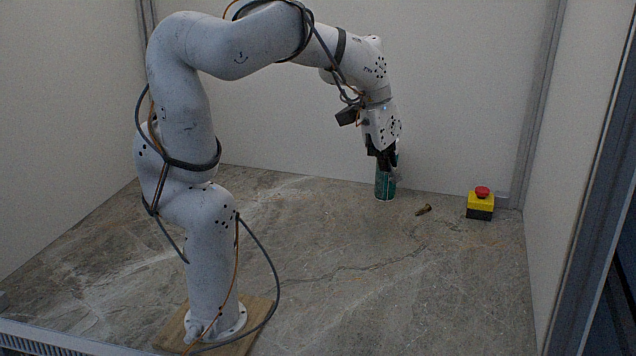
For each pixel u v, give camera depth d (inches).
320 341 41.00
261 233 54.32
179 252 37.50
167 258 50.35
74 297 45.27
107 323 42.52
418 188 62.75
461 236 54.19
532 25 51.58
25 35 46.08
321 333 41.77
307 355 39.72
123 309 44.00
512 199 58.46
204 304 39.12
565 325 28.91
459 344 40.87
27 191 48.61
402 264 49.88
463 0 52.27
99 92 56.42
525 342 41.12
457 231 55.01
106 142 58.65
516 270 49.23
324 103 61.19
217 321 39.77
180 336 40.64
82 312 43.63
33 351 41.78
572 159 37.31
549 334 29.79
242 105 64.24
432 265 49.79
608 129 23.74
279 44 31.55
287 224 55.89
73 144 53.64
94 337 41.14
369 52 39.12
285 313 43.76
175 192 36.47
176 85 31.51
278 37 31.27
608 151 24.14
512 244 53.00
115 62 58.33
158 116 32.44
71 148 53.43
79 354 40.30
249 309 43.42
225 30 29.13
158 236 53.65
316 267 49.34
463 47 54.24
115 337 41.17
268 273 48.47
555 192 41.73
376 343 40.88
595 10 36.47
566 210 37.01
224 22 29.72
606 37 32.51
